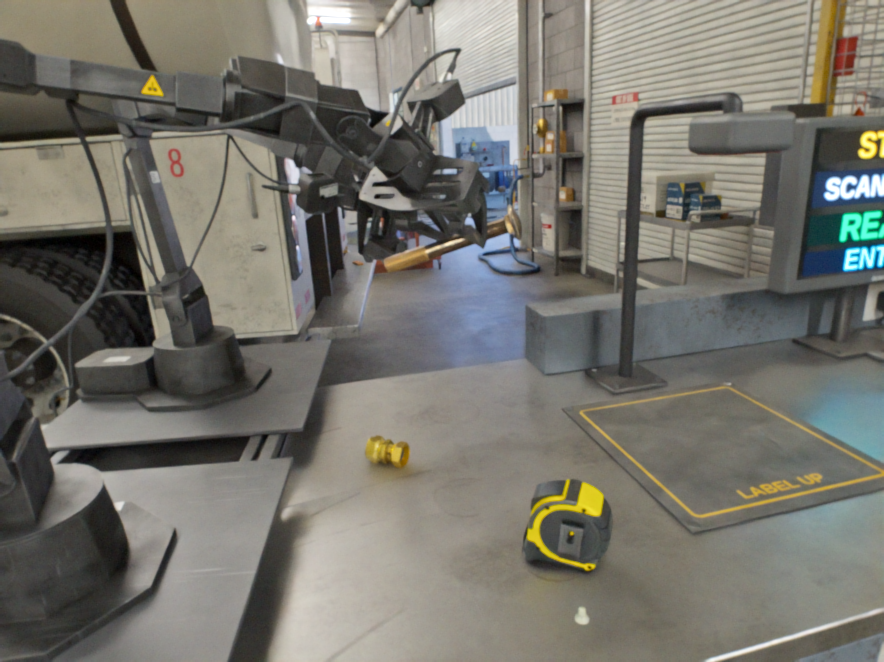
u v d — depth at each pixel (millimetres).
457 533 626
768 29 3366
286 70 501
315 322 2755
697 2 3913
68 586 472
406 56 13538
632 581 543
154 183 846
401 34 13778
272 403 864
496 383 1008
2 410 454
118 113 798
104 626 461
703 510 633
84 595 483
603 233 5572
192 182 2246
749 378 968
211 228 2304
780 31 3300
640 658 461
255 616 527
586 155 5619
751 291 1081
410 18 12645
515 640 486
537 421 864
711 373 997
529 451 782
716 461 726
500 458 769
